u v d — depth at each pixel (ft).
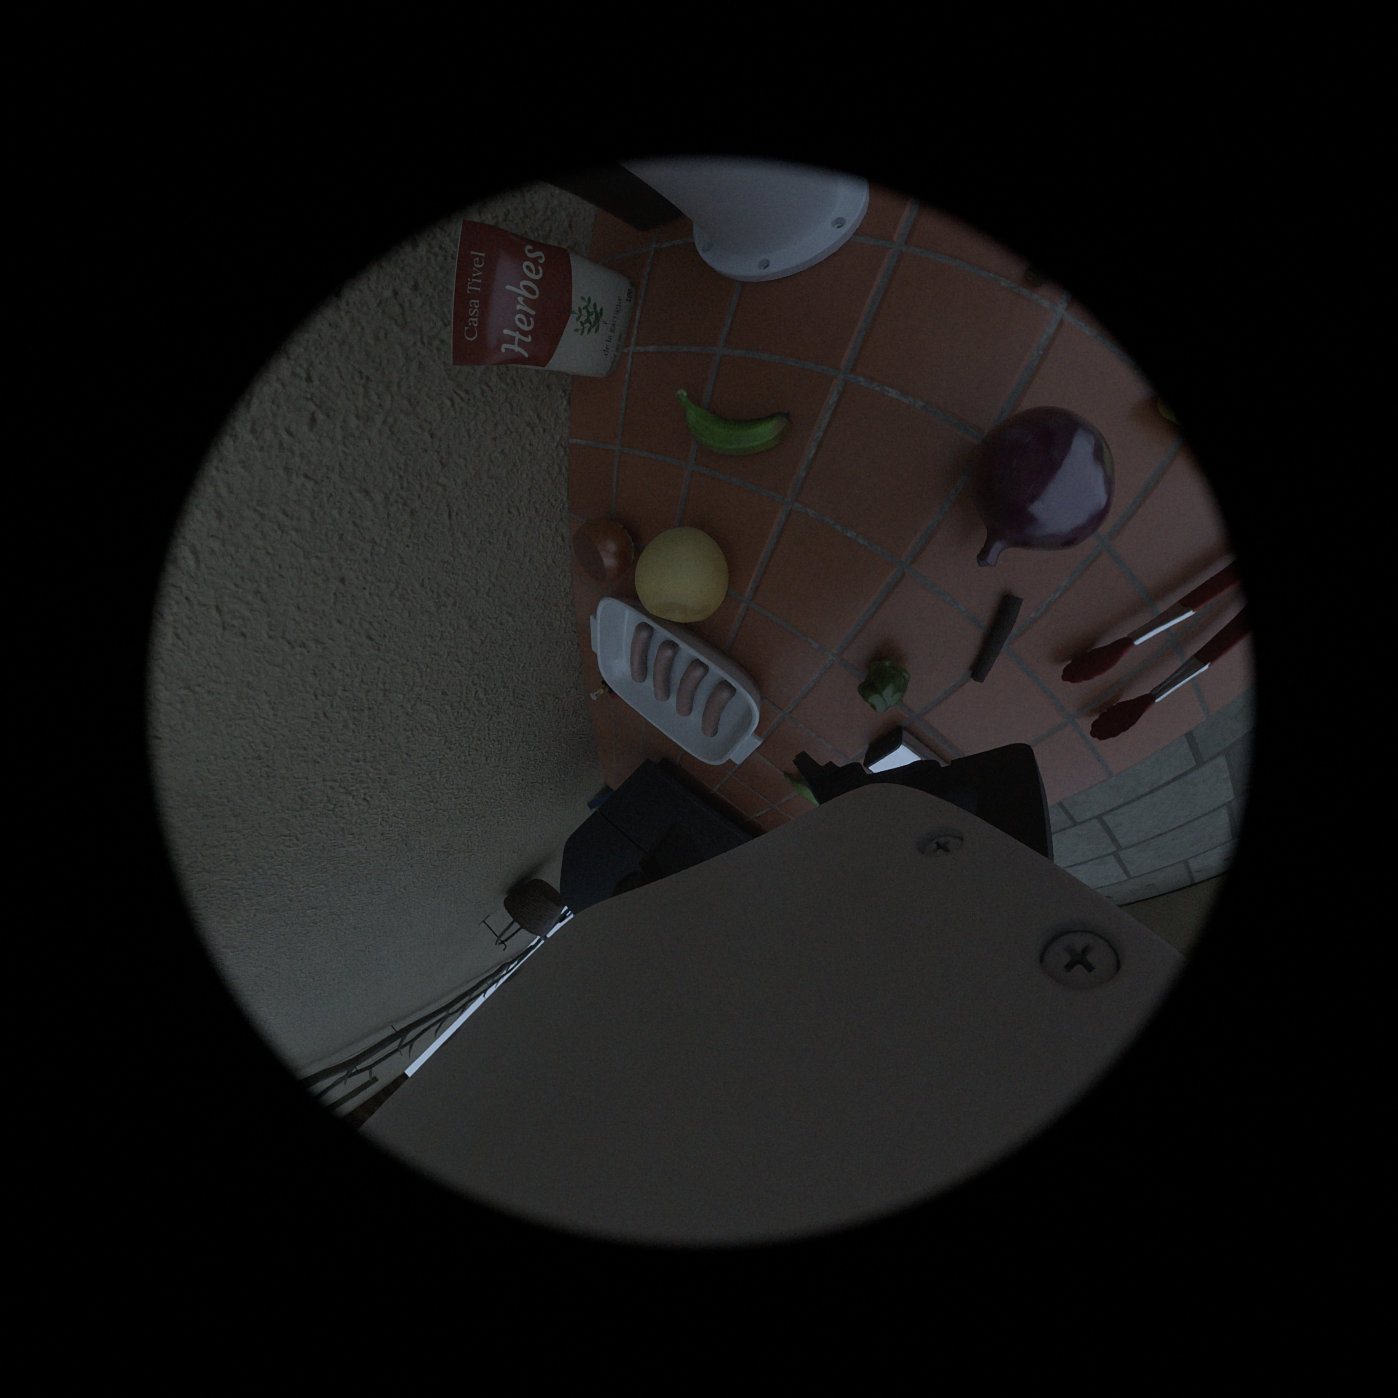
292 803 0.436
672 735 1.358
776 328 0.292
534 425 0.621
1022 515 0.206
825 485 0.495
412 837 1.146
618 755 2.584
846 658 0.736
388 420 0.280
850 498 0.484
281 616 0.291
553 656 1.544
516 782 1.936
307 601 0.350
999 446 0.181
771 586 0.742
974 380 0.188
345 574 0.424
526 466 0.717
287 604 0.296
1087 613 0.270
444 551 0.680
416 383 0.265
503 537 0.844
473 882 2.067
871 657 0.686
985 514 0.270
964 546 0.396
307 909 0.482
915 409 0.290
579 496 0.912
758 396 0.425
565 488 0.912
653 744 1.904
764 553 0.691
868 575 0.568
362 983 0.863
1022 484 0.179
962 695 0.569
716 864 0.167
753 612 0.832
